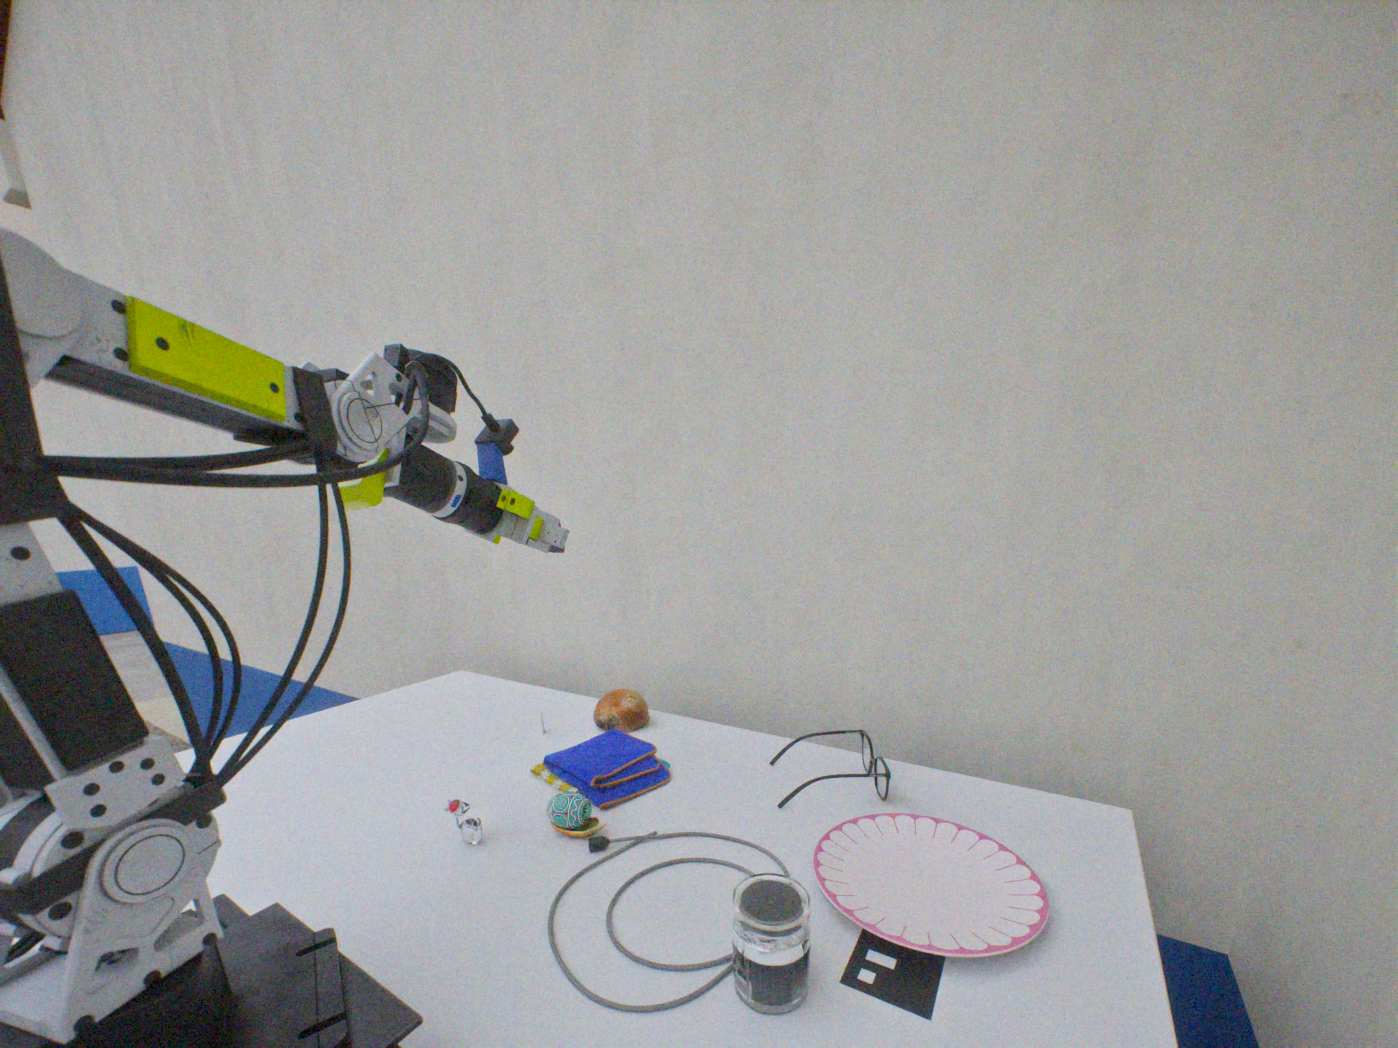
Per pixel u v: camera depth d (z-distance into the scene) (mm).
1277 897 637
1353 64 534
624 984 458
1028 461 748
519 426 1233
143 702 4021
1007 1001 431
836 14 744
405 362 508
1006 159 686
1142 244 640
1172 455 669
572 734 972
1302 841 598
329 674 2038
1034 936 466
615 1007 434
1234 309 614
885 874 570
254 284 1679
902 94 726
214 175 1654
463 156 1137
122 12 1713
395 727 1032
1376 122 535
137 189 1938
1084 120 641
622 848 635
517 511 564
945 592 843
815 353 861
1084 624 758
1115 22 610
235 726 2733
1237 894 738
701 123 870
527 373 1184
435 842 666
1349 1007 480
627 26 896
